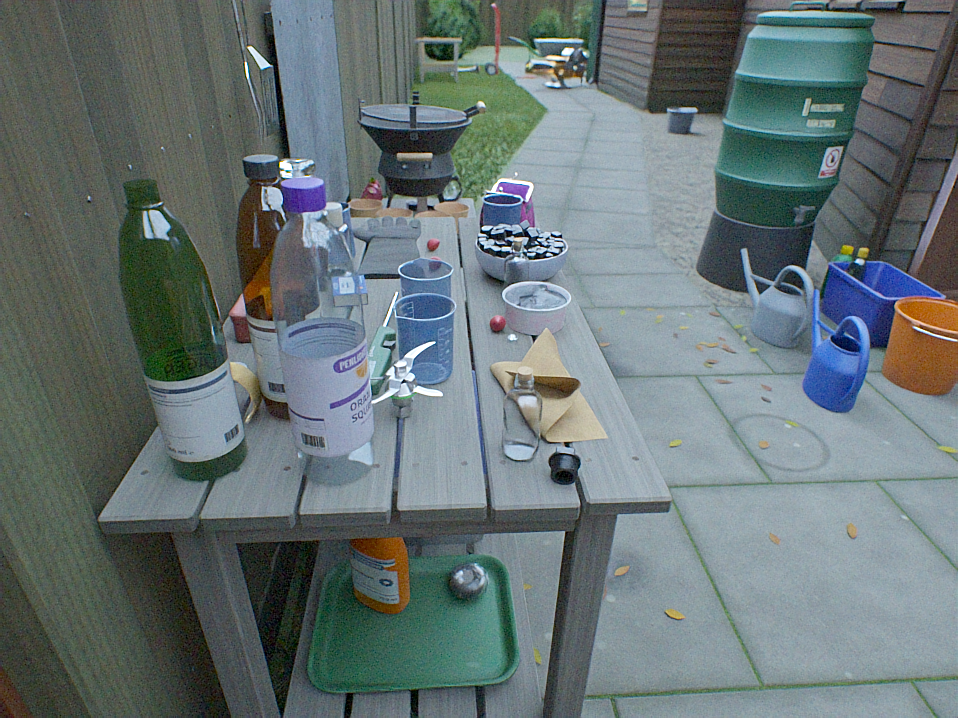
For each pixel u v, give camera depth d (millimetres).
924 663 1226
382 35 4098
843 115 2420
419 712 889
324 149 1748
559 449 606
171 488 587
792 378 2166
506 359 810
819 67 2324
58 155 559
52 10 543
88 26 607
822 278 2983
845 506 1611
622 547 1478
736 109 2587
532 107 7656
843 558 1458
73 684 534
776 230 2666
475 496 584
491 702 904
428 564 1108
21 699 537
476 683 906
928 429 1914
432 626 1009
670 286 2864
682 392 2076
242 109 1093
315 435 559
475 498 582
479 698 1021
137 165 696
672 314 2603
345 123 2192
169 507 565
